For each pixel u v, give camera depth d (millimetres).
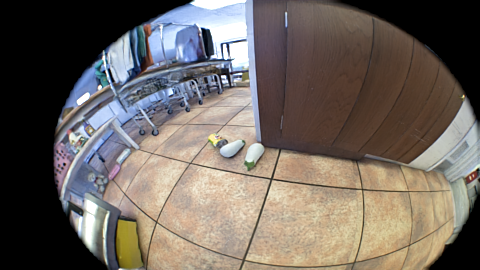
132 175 492
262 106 413
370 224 314
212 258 245
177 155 618
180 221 348
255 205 424
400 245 159
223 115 952
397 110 211
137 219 295
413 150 299
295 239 319
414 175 451
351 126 349
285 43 164
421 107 137
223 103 1198
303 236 326
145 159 598
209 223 360
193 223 351
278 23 86
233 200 438
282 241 316
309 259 247
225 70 1431
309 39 120
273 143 606
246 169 546
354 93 237
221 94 1555
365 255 202
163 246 233
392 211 328
